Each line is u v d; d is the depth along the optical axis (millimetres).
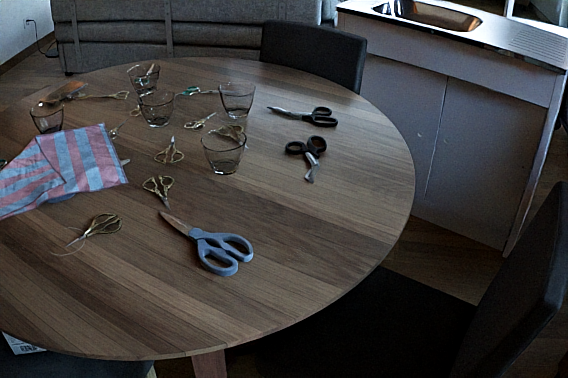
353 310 1122
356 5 1865
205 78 1462
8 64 3618
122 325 709
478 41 1576
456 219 2019
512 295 783
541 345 1535
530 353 1511
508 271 903
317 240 880
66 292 756
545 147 1621
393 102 1954
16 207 931
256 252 853
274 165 1077
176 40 3114
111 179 1022
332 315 1110
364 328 1079
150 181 1014
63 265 807
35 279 774
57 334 682
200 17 2993
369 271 822
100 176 1022
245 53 3072
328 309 1125
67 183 985
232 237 868
